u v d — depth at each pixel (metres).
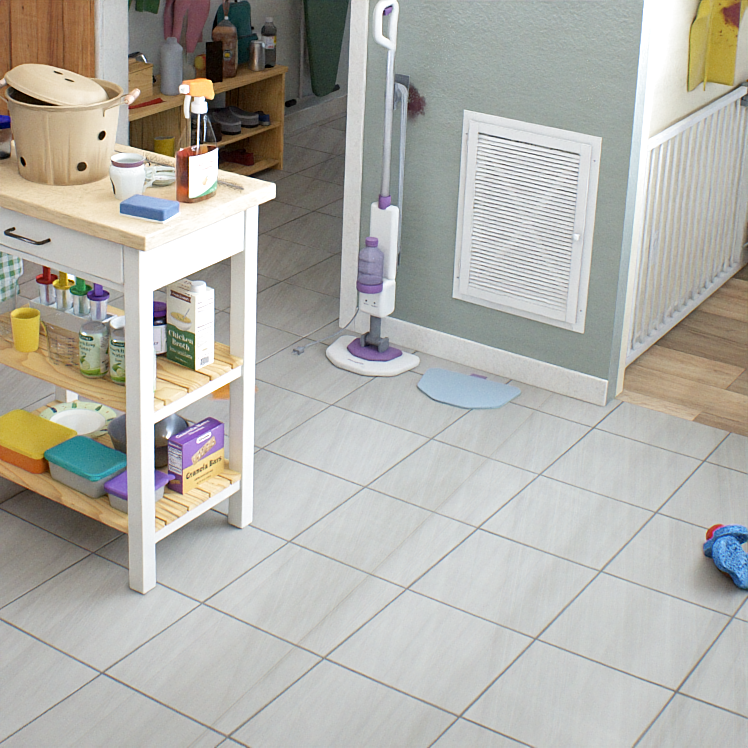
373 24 4.247
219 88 5.893
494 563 3.483
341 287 4.763
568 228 4.237
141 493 3.241
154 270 3.146
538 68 4.201
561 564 3.480
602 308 4.238
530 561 3.493
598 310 4.247
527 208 4.306
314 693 2.991
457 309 4.535
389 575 3.425
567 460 3.978
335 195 6.071
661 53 4.337
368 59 4.536
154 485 3.380
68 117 3.268
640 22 3.989
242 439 3.534
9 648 3.099
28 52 5.348
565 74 4.155
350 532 3.606
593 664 3.097
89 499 3.418
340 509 3.711
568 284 4.278
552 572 3.447
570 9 4.104
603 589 3.377
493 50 4.274
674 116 4.523
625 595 3.353
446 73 4.383
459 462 3.959
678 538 3.594
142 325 3.136
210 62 5.932
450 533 3.610
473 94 4.344
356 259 4.706
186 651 3.117
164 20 6.027
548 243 4.287
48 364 3.412
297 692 2.993
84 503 3.400
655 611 3.290
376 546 3.547
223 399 4.286
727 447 4.054
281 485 3.819
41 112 3.266
